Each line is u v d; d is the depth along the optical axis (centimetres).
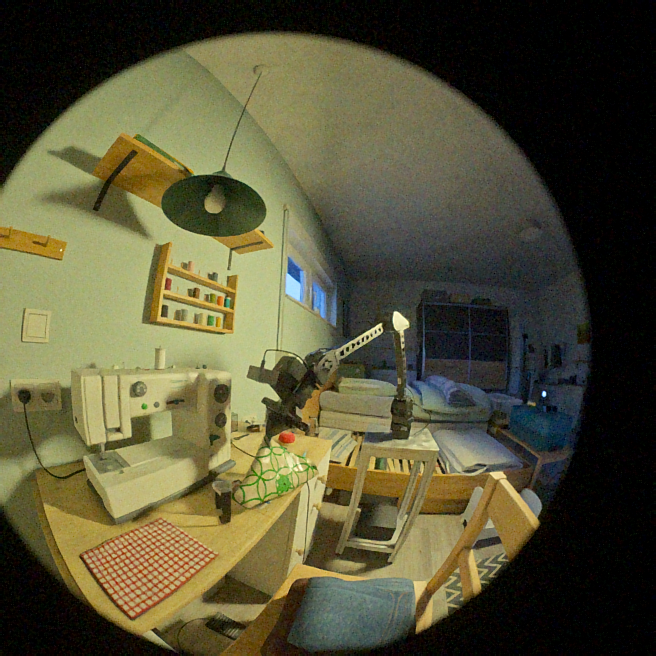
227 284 97.8
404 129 82.6
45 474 25.8
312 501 63.6
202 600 43.1
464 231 181.5
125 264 52.7
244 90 69.7
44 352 32.7
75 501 24.0
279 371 50.3
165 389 41.6
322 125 100.7
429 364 324.9
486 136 44.7
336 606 18.6
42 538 17.2
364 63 35.2
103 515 24.5
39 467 26.5
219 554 24.2
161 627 21.3
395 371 368.8
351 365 352.2
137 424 58.8
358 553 77.4
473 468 86.9
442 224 187.4
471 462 89.0
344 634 11.5
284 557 50.4
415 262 310.5
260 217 52.9
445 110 46.4
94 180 34.9
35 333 29.7
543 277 166.1
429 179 126.6
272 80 61.2
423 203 164.3
